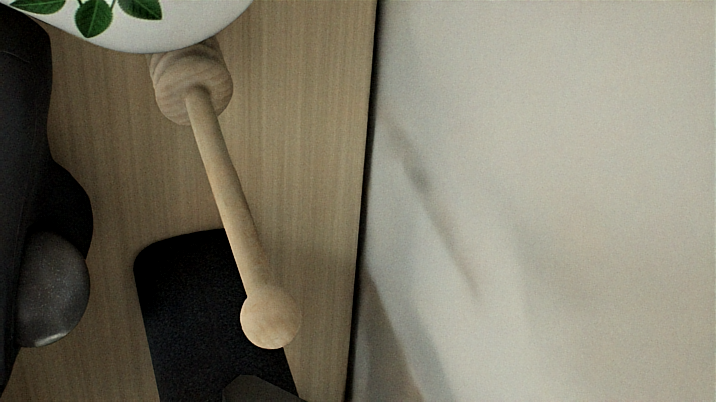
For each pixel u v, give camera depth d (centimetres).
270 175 33.0
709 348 16.9
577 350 21.7
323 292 37.1
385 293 35.0
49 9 23.0
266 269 22.1
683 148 16.8
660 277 18.1
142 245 33.2
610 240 19.7
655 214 18.0
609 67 18.8
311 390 40.3
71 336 34.8
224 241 33.2
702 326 17.0
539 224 22.7
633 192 18.6
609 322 20.2
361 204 36.3
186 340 30.2
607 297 20.1
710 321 16.7
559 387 22.8
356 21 30.3
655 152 17.7
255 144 32.0
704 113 16.1
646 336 18.8
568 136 20.7
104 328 35.0
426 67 28.1
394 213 32.8
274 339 21.0
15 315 27.9
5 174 25.1
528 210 23.1
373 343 37.4
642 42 17.6
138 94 29.6
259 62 30.2
